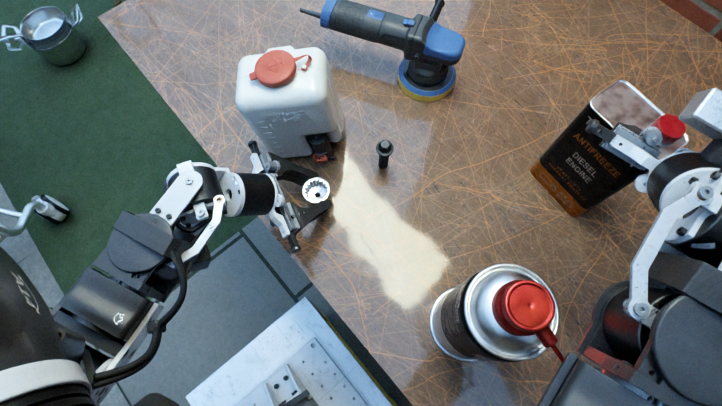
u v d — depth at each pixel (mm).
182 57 746
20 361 173
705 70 723
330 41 755
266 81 500
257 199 499
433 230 620
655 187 320
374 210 633
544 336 341
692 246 248
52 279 1377
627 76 720
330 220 628
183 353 1287
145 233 393
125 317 380
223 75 730
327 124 561
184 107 706
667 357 215
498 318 359
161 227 407
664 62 730
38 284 1371
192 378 1260
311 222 627
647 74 721
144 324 399
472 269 598
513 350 371
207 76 730
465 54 741
